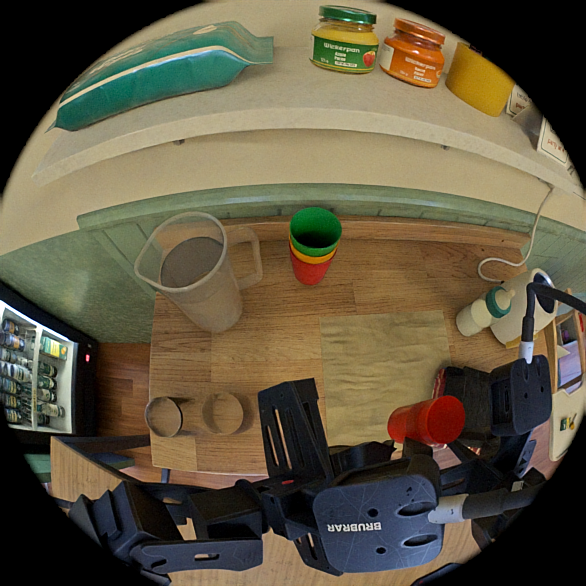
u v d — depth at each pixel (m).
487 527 0.088
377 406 0.455
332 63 0.168
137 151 0.329
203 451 0.419
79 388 1.052
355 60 0.162
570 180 0.165
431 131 0.161
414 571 0.314
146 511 0.096
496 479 0.117
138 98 0.142
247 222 0.512
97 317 0.976
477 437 0.201
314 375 0.475
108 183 0.373
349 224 0.526
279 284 0.533
